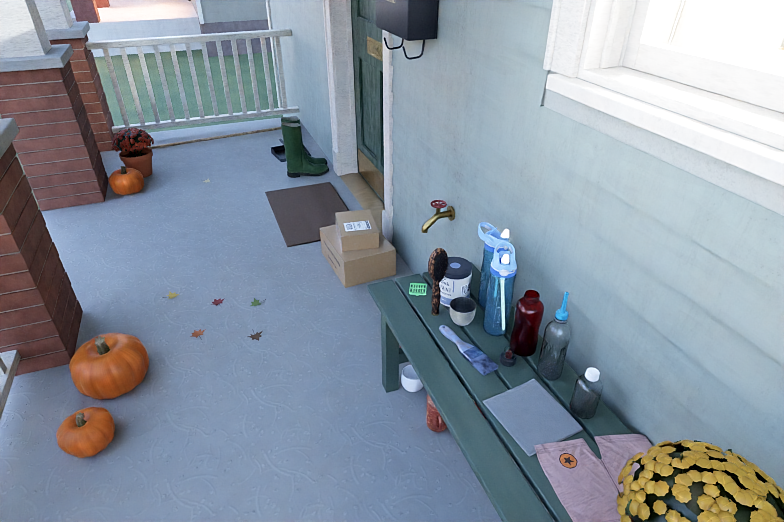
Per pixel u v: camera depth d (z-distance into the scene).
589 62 1.201
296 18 3.948
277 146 3.985
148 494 1.586
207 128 4.498
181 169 3.733
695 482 0.781
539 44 1.317
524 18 1.360
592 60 1.201
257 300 2.403
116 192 3.355
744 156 0.839
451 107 1.849
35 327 1.930
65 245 2.844
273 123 4.600
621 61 1.219
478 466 1.157
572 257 1.360
